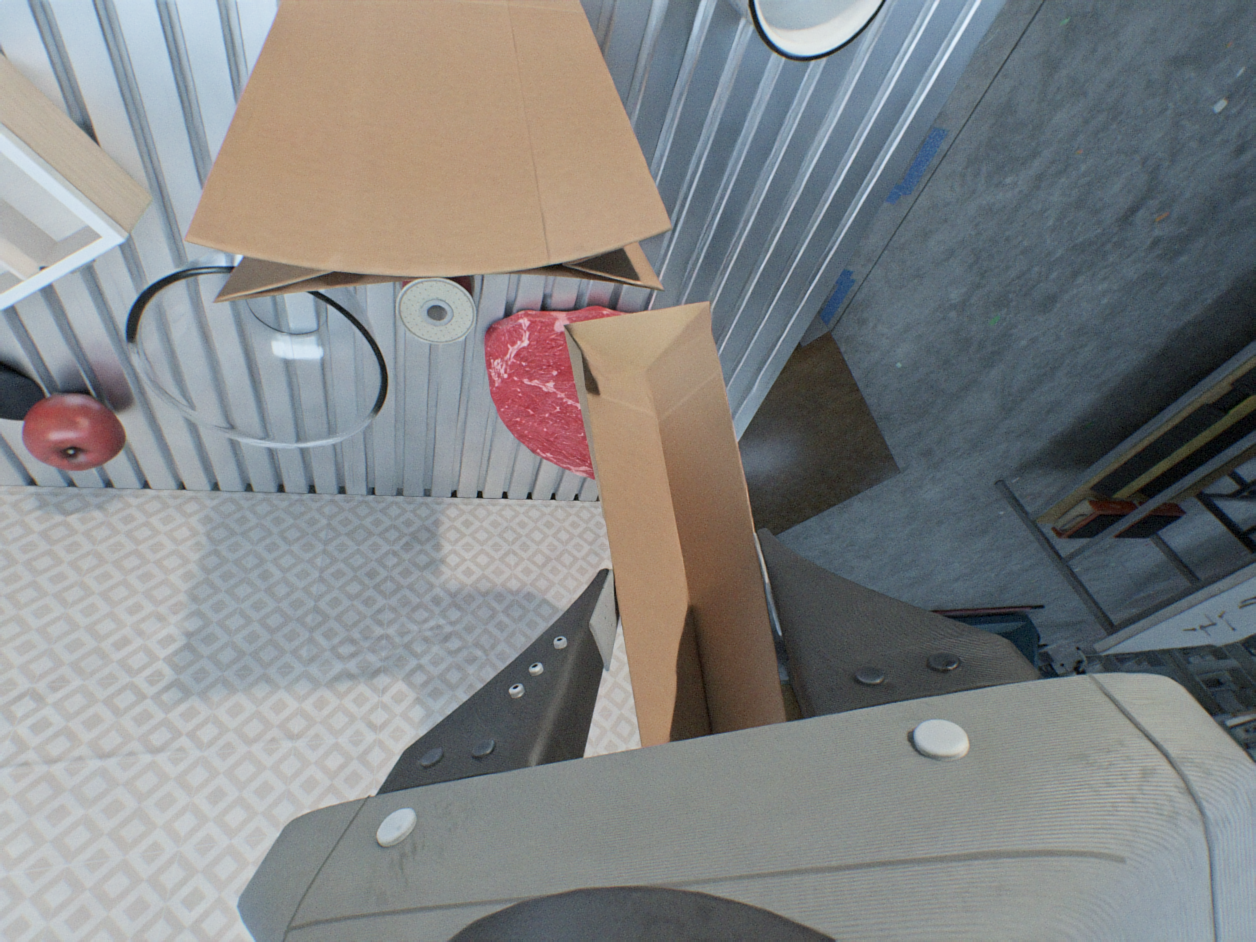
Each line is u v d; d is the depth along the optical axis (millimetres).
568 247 198
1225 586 1831
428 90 249
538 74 265
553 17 303
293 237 185
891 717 73
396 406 609
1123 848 53
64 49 350
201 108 374
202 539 599
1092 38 1220
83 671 496
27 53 339
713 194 482
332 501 670
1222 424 2002
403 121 234
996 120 1318
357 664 562
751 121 452
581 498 772
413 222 203
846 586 118
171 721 491
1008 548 3205
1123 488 2244
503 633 625
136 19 337
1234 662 5845
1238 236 1730
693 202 485
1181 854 54
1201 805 55
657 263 536
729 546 186
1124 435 2499
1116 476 2216
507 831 76
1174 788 56
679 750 80
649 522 208
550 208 210
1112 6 1179
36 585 529
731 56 418
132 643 520
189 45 350
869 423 1372
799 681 98
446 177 219
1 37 332
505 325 527
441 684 572
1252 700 5493
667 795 73
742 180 478
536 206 212
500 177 221
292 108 221
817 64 427
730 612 173
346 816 90
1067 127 1363
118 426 513
